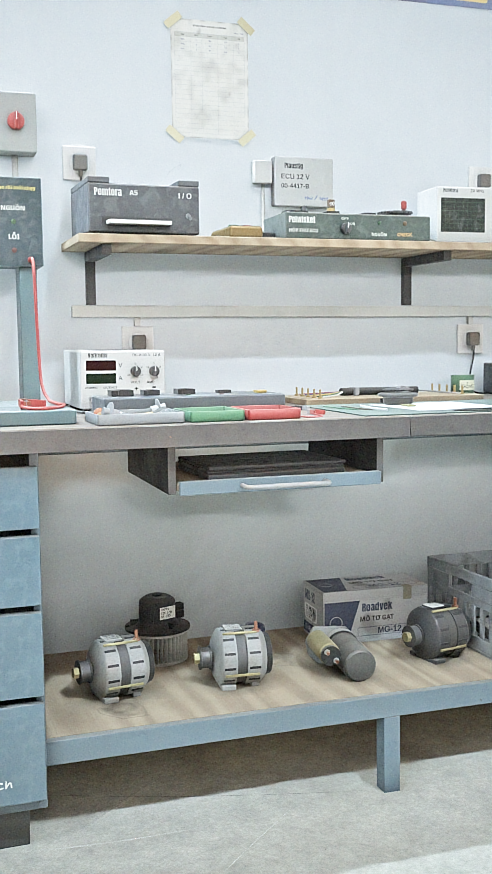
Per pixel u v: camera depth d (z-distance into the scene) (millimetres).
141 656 2241
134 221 2329
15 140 2426
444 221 2664
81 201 2391
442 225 2664
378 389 2647
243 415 2024
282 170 2687
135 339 2596
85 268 2564
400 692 2277
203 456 2236
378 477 2131
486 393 2916
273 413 2043
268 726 2170
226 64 2647
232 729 2143
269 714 2168
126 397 2108
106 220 2339
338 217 2510
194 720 2122
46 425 1964
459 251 2665
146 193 2369
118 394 2141
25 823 2058
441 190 2655
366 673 2346
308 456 2214
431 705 2296
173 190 2391
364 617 2655
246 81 2668
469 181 2895
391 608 2676
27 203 2288
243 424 2005
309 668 2450
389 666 2459
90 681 2233
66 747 2030
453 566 2652
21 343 2326
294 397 2579
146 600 2504
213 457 2214
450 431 2157
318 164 2718
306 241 2475
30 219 2293
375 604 2661
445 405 2365
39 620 1949
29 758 1965
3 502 1907
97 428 1912
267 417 2040
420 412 2165
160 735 2092
